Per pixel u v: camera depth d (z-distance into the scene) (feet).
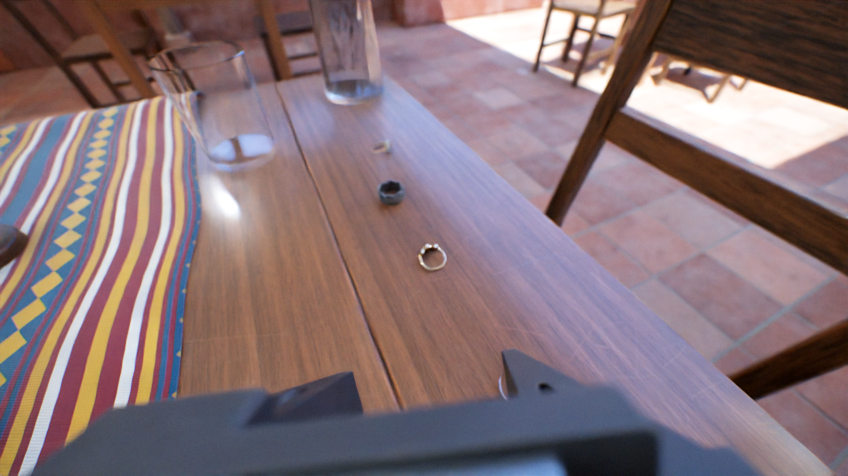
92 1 4.385
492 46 9.807
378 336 0.611
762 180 1.151
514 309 0.646
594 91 7.281
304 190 0.938
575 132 5.979
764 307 3.328
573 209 4.461
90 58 5.199
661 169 1.447
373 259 0.746
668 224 4.220
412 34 10.957
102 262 0.752
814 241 1.073
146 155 1.085
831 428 2.556
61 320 0.645
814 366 1.136
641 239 4.038
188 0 4.831
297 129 1.204
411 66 8.687
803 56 0.994
